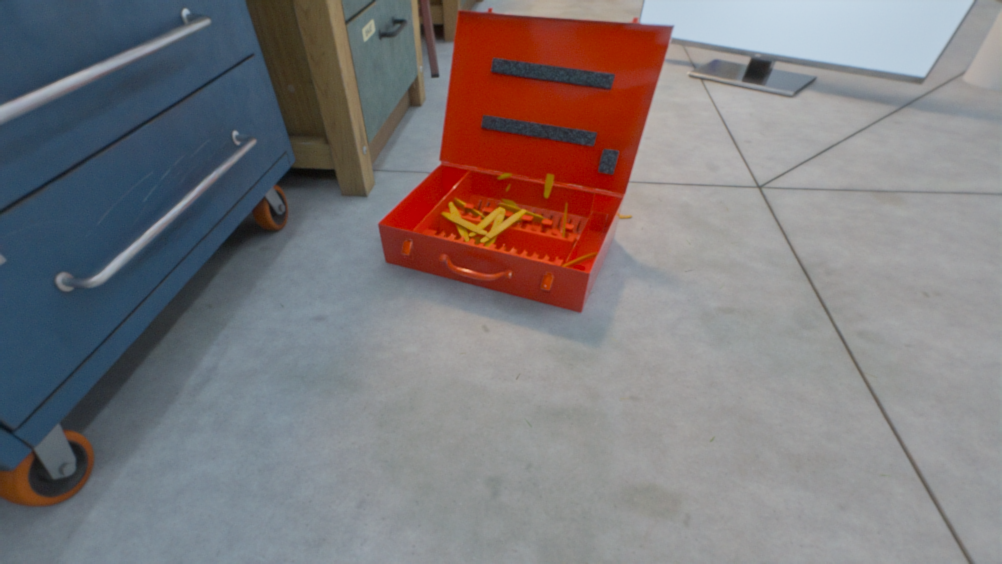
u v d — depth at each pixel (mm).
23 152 462
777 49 1529
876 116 1379
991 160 1175
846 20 1390
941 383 709
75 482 608
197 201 695
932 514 574
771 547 550
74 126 508
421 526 575
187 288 906
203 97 689
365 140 1081
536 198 1003
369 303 863
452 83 973
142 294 613
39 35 469
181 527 581
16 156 457
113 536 575
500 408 695
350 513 589
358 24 983
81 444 610
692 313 826
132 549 564
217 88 716
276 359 772
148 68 593
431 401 706
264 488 614
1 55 439
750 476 611
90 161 529
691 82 1625
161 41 562
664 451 639
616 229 1013
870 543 551
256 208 967
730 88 1575
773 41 1525
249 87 791
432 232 900
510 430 668
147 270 617
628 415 681
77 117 511
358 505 596
